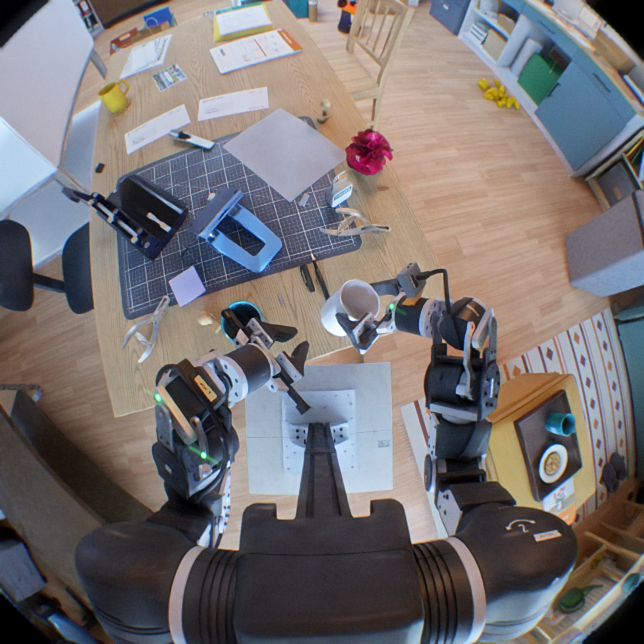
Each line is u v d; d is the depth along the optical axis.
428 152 1.553
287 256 0.653
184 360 0.274
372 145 0.622
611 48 0.658
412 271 0.375
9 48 0.270
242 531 0.200
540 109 1.497
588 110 1.110
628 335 1.230
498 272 1.426
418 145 1.561
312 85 0.754
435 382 0.376
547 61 1.317
